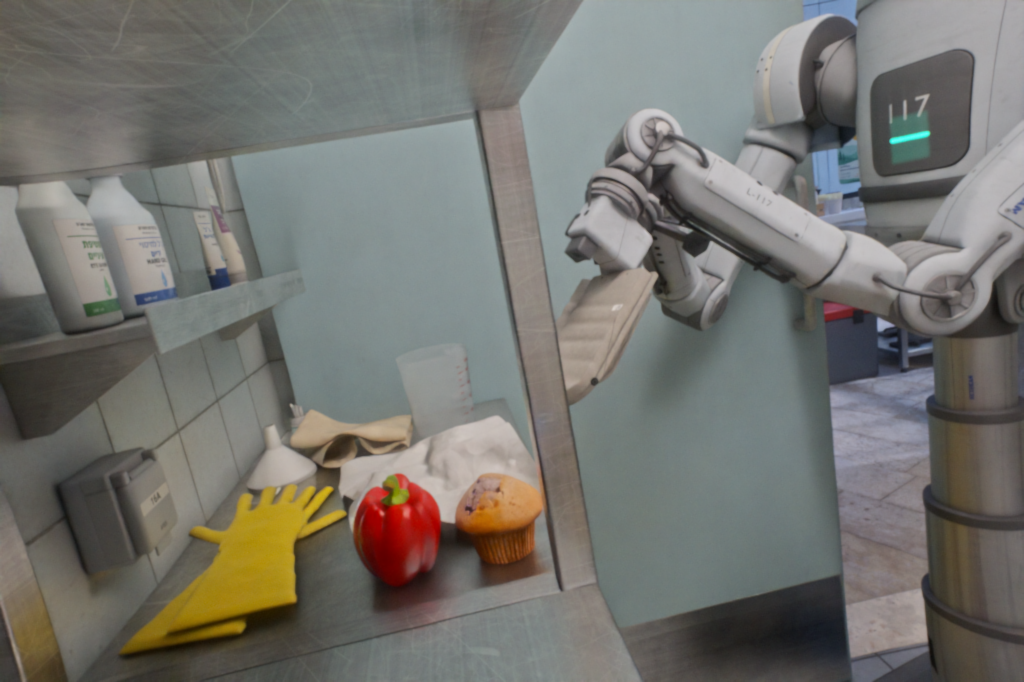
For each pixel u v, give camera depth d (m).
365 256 1.181
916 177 0.847
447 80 0.329
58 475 0.567
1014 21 0.752
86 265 0.515
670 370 1.310
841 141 1.054
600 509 1.349
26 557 0.473
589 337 0.642
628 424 1.320
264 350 1.233
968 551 0.973
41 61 0.218
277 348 1.240
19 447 0.530
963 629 1.004
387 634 0.494
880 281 0.681
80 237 0.514
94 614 0.582
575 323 0.686
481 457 0.796
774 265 0.703
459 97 0.376
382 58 0.270
